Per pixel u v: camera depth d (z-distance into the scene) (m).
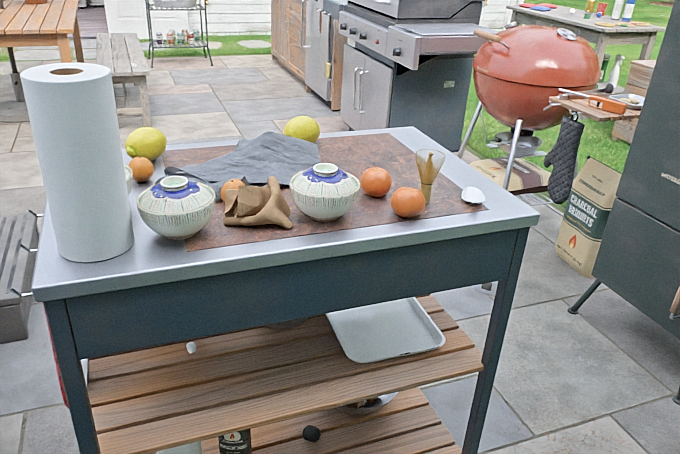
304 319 1.410
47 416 1.749
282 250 0.943
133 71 3.791
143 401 1.163
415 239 1.029
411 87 3.367
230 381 1.225
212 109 4.594
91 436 0.987
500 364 2.058
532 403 1.896
